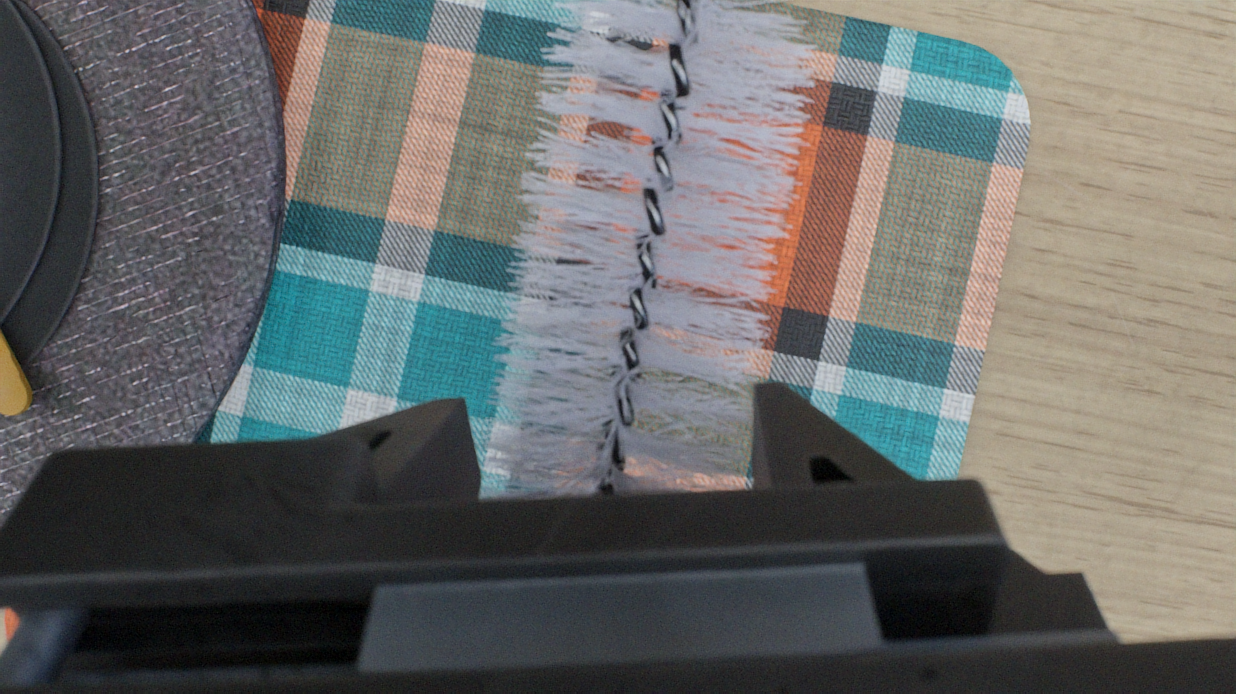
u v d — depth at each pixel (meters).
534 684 0.067
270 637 0.084
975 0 0.235
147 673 0.079
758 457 0.133
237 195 0.230
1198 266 0.232
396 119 0.237
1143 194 0.233
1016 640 0.077
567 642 0.073
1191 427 0.232
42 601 0.079
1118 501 0.232
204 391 0.229
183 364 0.229
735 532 0.078
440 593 0.077
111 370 0.230
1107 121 0.233
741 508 0.080
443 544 0.078
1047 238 0.233
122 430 0.230
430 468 0.114
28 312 0.230
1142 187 0.233
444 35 0.237
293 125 0.237
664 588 0.077
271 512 0.082
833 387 0.233
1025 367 0.233
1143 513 0.232
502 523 0.080
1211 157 0.233
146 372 0.230
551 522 0.080
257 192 0.230
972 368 0.232
